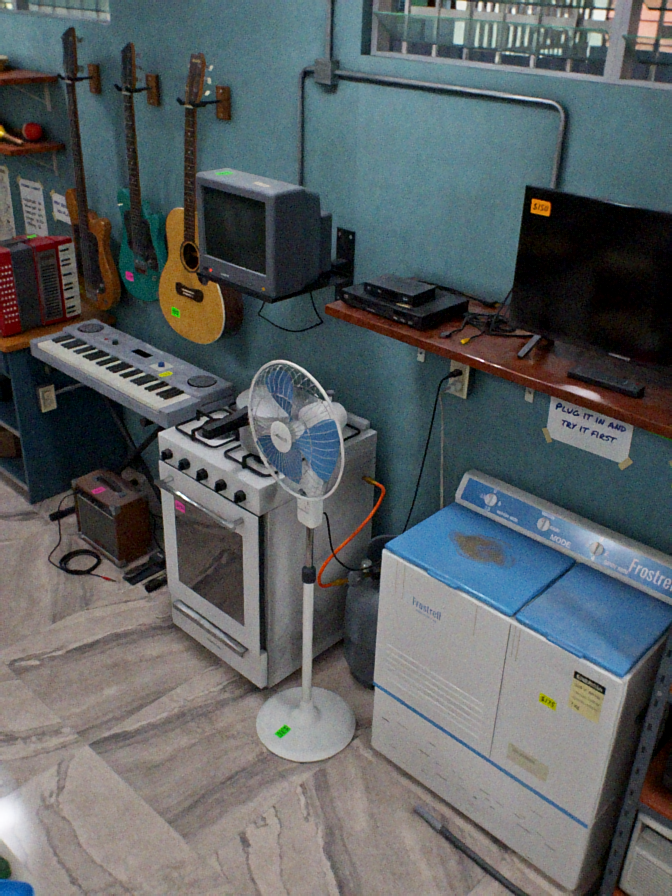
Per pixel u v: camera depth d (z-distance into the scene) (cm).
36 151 381.1
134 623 339.7
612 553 240.8
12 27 388.4
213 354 365.1
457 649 242.6
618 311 206.9
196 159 308.7
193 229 317.2
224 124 315.6
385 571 252.8
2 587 356.0
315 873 248.9
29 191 424.0
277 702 301.9
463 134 249.5
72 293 393.7
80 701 303.1
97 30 347.9
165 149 343.0
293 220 248.6
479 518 262.8
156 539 389.3
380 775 280.0
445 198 260.8
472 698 244.7
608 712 213.0
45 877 244.9
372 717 301.5
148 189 358.9
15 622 337.7
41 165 409.1
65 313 395.2
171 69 325.4
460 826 264.5
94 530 376.4
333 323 310.4
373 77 261.8
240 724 296.6
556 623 221.5
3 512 403.7
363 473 304.4
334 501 297.4
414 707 264.1
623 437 245.8
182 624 328.6
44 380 391.9
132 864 249.3
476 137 247.0
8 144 383.4
